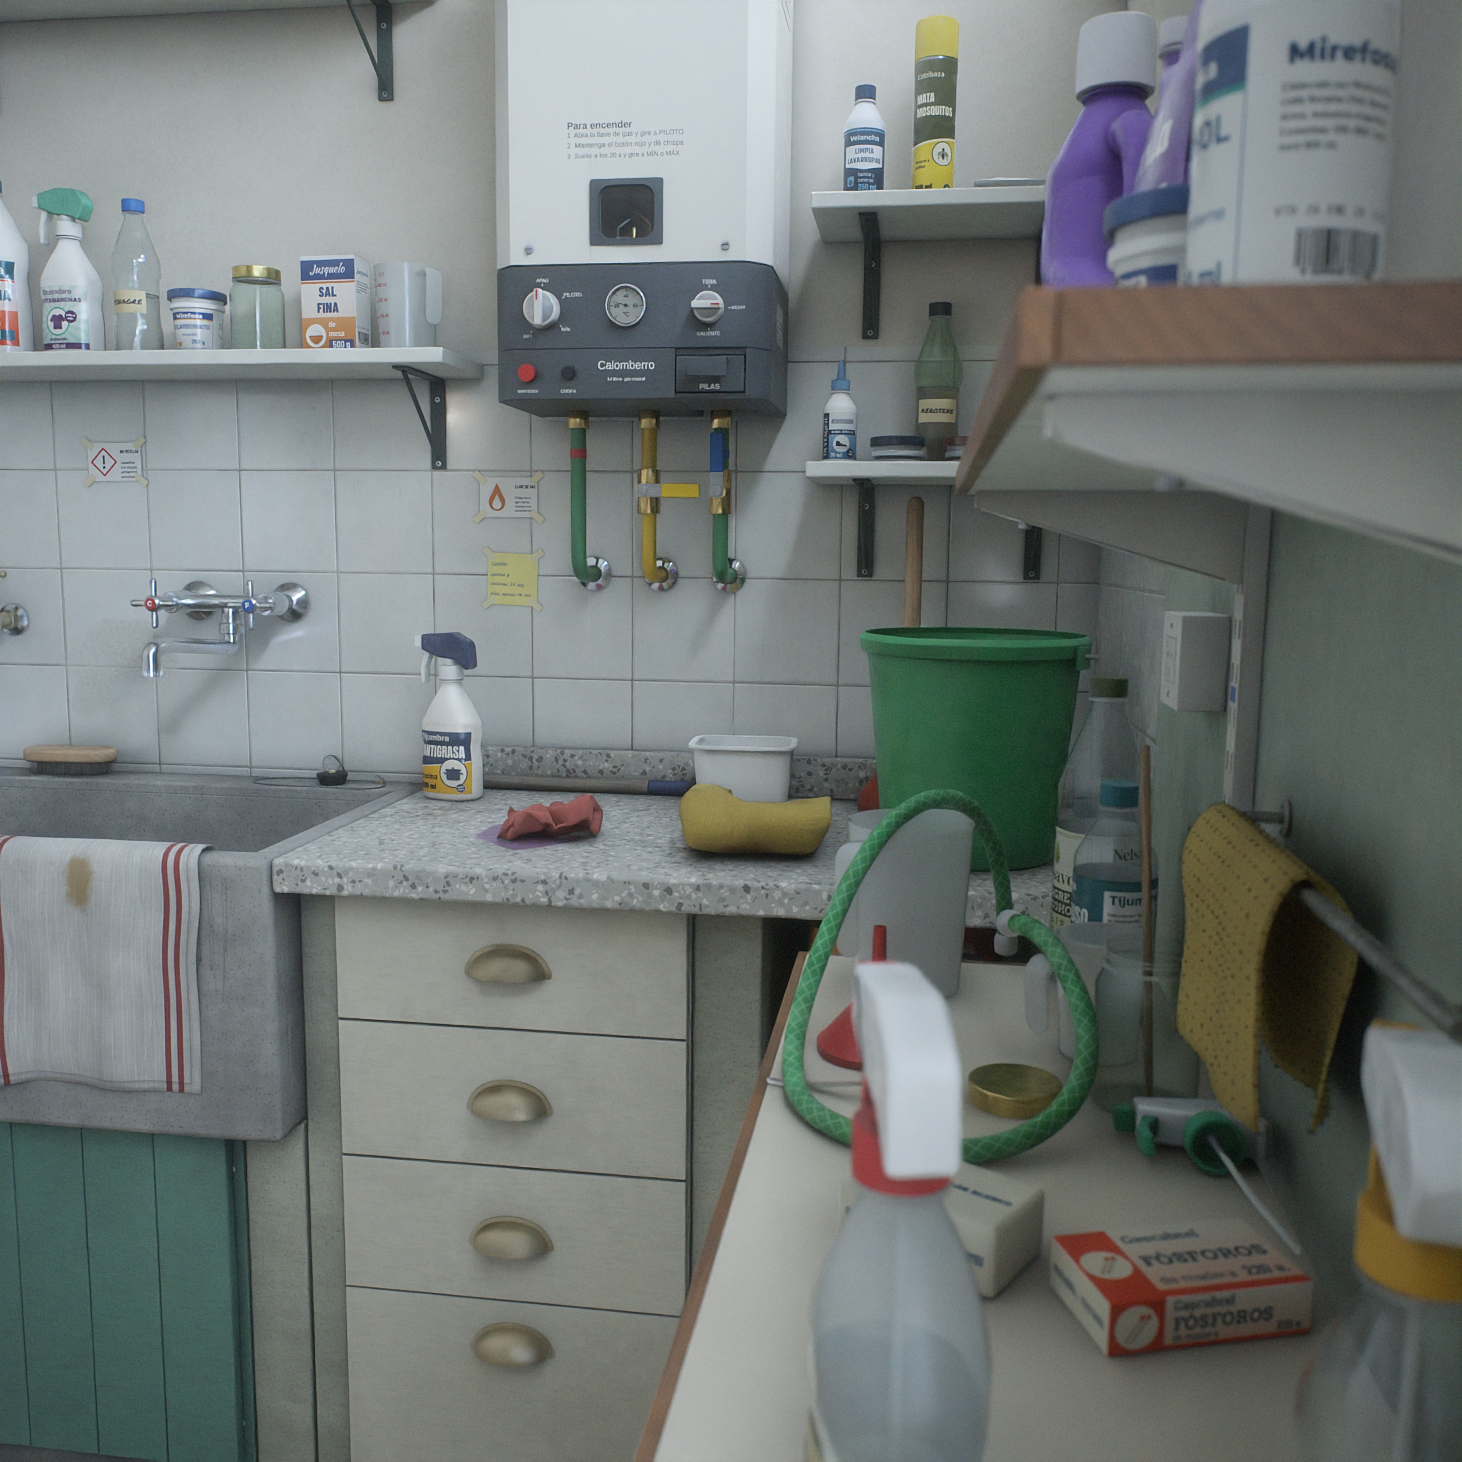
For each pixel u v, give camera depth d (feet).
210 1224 5.308
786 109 5.725
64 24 6.373
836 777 6.229
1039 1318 2.189
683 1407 1.952
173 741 6.773
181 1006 5.044
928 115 5.532
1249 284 1.024
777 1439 1.884
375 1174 5.206
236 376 6.314
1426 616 2.069
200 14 6.271
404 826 5.533
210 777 6.653
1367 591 2.349
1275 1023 2.572
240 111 6.304
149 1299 5.393
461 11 6.095
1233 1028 2.344
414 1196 5.194
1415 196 2.172
